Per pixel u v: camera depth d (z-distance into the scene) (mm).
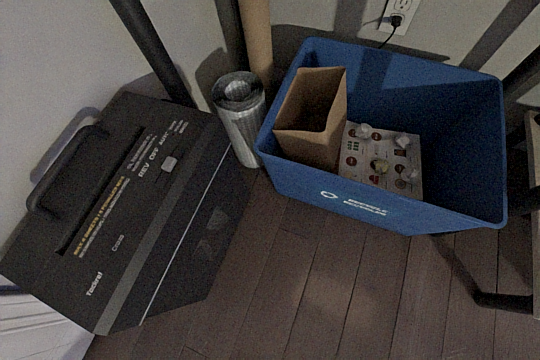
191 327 609
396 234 668
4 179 299
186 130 365
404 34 579
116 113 391
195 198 383
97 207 323
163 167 331
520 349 532
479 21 493
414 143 671
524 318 557
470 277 608
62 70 326
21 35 269
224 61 751
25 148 313
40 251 303
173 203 328
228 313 616
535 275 435
